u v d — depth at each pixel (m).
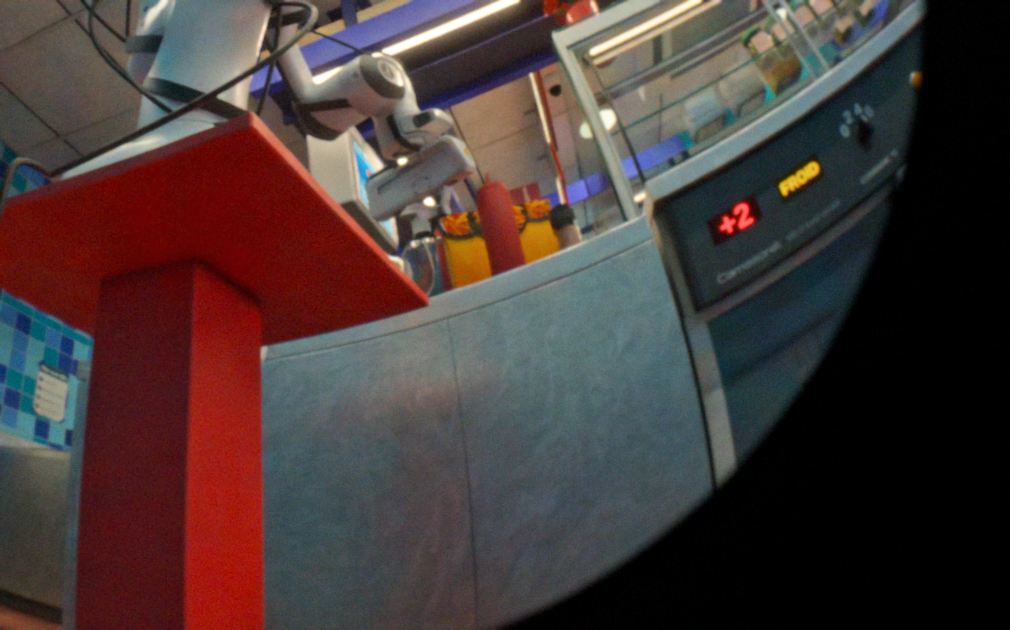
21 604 1.339
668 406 0.454
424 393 0.652
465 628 0.351
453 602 0.393
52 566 1.467
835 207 0.466
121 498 0.316
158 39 0.726
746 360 0.463
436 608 0.395
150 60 0.745
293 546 0.550
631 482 0.408
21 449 1.988
